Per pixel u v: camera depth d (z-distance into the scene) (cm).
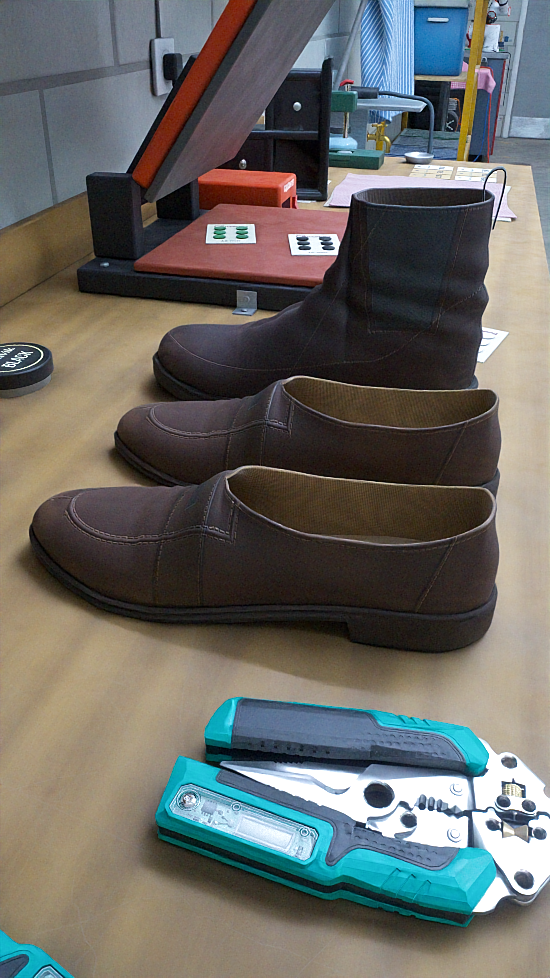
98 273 90.4
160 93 122.6
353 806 32.2
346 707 38.5
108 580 43.7
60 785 34.5
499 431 50.4
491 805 32.0
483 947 28.5
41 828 32.6
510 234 117.7
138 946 28.5
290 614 42.1
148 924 29.2
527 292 93.9
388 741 34.1
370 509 45.0
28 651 41.6
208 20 140.8
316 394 55.9
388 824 31.5
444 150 403.7
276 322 62.9
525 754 36.1
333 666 40.9
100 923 29.2
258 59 82.4
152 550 42.8
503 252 109.0
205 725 37.5
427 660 41.3
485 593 40.6
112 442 61.3
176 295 89.3
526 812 31.6
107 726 37.4
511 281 97.5
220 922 29.3
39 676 40.1
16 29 85.1
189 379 65.4
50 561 46.0
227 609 42.6
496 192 141.7
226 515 41.3
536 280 98.1
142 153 89.6
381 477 51.6
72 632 42.9
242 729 34.7
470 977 27.6
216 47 74.9
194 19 134.2
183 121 79.8
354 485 44.3
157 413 57.2
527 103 788.6
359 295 58.3
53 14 91.7
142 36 115.6
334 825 30.5
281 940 28.8
